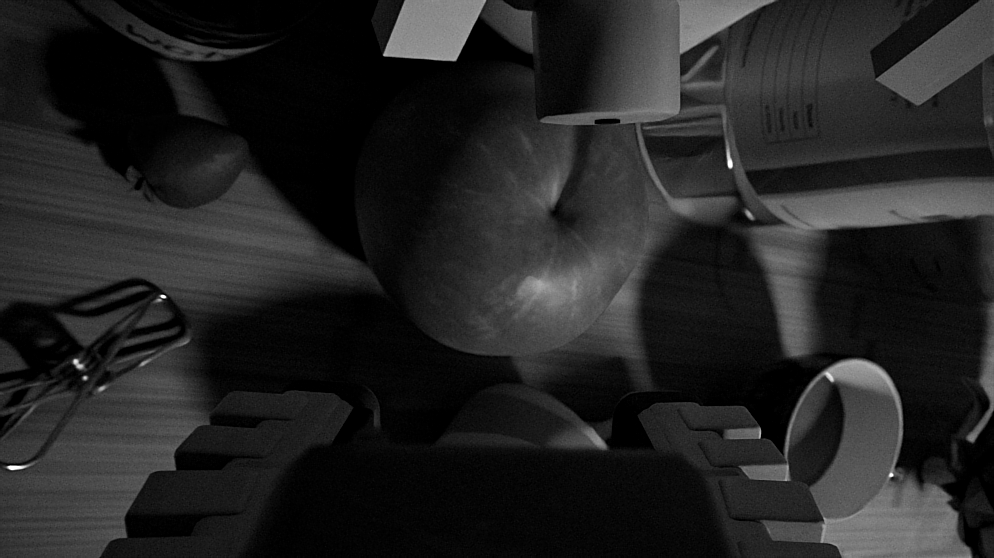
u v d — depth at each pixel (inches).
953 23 6.09
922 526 19.33
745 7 8.93
